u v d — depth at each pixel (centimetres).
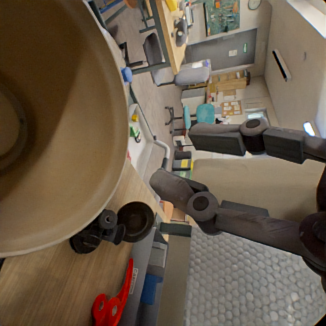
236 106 487.5
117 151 16.9
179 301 42.2
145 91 268.3
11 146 15.7
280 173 35.9
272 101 454.4
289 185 34.7
